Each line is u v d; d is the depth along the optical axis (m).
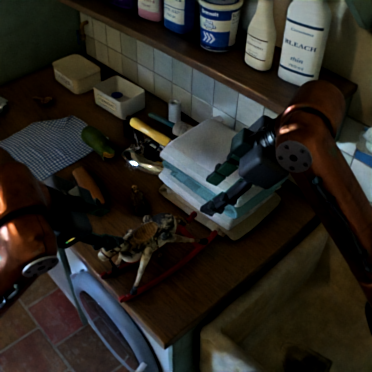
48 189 0.570
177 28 1.130
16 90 1.667
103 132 1.466
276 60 1.042
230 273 1.056
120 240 0.760
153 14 1.184
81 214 0.624
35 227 0.481
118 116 1.521
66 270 1.583
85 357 1.772
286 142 0.500
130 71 1.690
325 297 1.264
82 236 0.624
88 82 1.640
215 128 1.204
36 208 0.503
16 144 1.410
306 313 1.224
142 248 0.932
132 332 1.227
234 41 1.064
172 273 1.053
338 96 0.554
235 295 1.072
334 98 0.546
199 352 1.135
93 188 1.208
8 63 1.669
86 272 1.439
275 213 1.208
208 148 1.134
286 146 0.502
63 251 1.513
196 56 1.043
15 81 1.720
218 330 0.983
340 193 0.522
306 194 0.542
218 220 1.098
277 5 1.041
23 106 1.581
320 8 0.823
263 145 0.620
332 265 1.264
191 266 1.070
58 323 1.888
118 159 1.364
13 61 1.681
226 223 1.085
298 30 0.870
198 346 1.096
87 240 0.661
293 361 1.111
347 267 1.219
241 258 1.091
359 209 0.539
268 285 1.082
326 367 1.095
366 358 1.109
